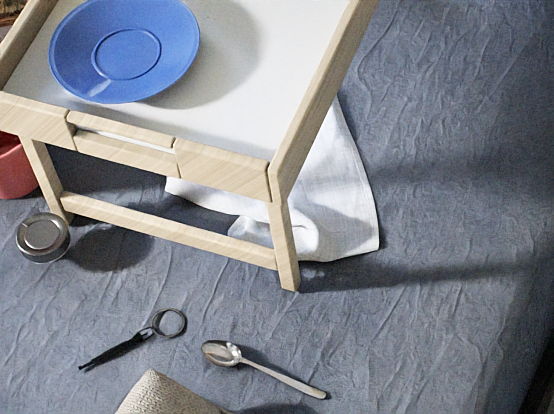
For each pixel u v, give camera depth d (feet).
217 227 4.725
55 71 4.154
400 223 4.664
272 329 4.471
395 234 4.640
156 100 4.131
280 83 4.119
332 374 4.351
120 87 4.129
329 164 4.799
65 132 4.082
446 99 4.952
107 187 4.882
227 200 4.695
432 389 4.282
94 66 4.204
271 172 3.821
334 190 4.759
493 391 4.274
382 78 5.034
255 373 4.382
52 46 4.215
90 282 4.651
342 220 4.683
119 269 4.669
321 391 4.310
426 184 4.745
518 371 4.347
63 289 4.647
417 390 4.285
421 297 4.483
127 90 4.108
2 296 4.657
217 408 4.174
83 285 4.647
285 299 4.534
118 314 4.564
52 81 4.219
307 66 4.147
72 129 4.078
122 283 4.635
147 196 4.839
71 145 4.134
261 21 4.274
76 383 4.429
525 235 4.573
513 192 4.685
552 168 4.724
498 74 4.998
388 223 4.668
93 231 4.774
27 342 4.543
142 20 4.287
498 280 4.487
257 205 4.657
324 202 4.729
